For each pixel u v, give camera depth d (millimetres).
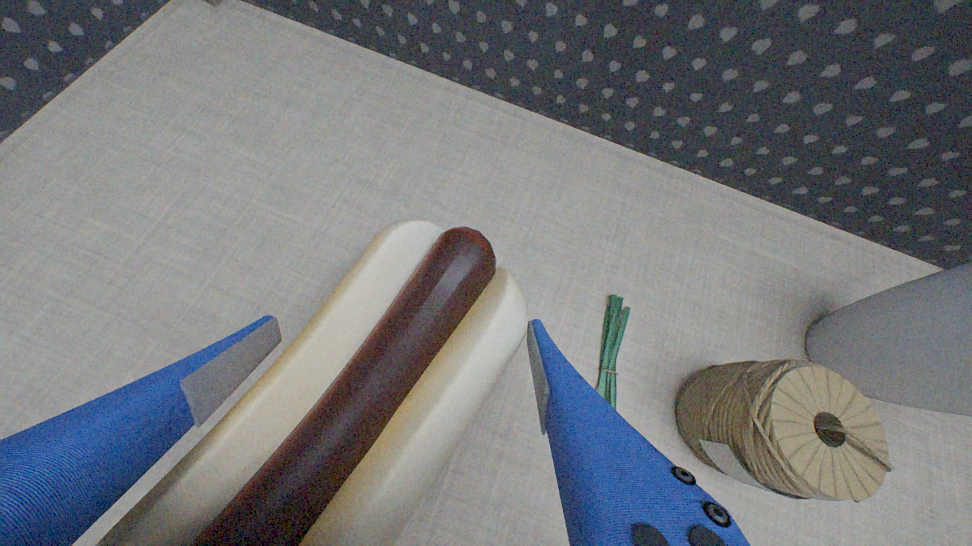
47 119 259
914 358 183
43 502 56
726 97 234
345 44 313
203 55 294
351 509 87
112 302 218
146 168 253
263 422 94
